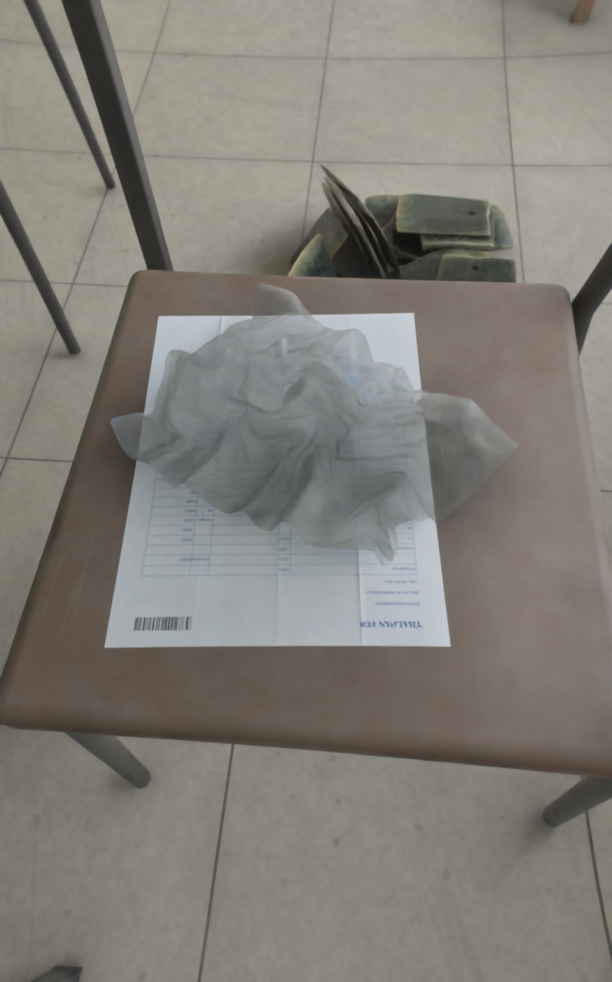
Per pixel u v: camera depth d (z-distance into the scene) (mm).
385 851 744
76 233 1295
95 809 773
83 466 484
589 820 756
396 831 754
